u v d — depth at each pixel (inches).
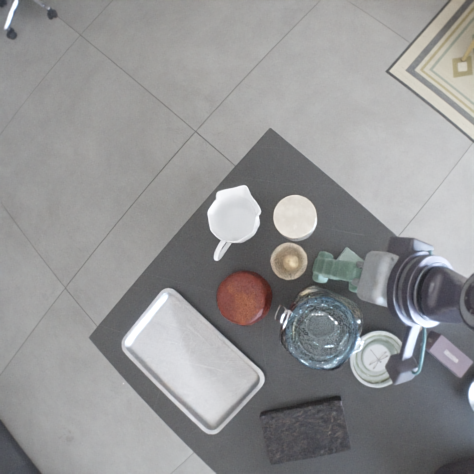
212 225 25.77
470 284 10.23
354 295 26.03
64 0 73.43
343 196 26.90
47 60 72.04
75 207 66.48
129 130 66.06
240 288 25.13
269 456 24.91
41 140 69.76
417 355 24.74
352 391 25.30
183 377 27.47
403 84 57.72
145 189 64.17
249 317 24.88
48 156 68.96
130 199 64.50
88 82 69.13
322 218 27.02
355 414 25.07
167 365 27.79
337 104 59.62
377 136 57.89
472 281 10.29
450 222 54.42
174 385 27.53
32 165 69.52
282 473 25.48
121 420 60.65
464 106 55.49
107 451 60.52
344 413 25.22
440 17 57.63
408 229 55.56
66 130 68.80
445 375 24.18
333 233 26.76
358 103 59.00
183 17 66.83
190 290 28.24
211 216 25.95
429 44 57.55
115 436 60.54
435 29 57.60
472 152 54.75
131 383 28.33
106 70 68.64
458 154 55.16
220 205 26.53
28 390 64.68
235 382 26.73
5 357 66.37
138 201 64.17
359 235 26.41
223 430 26.64
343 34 60.70
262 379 25.72
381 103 58.30
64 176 67.69
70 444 61.96
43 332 65.19
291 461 24.63
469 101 55.40
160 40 67.13
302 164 27.70
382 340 24.95
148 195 63.94
